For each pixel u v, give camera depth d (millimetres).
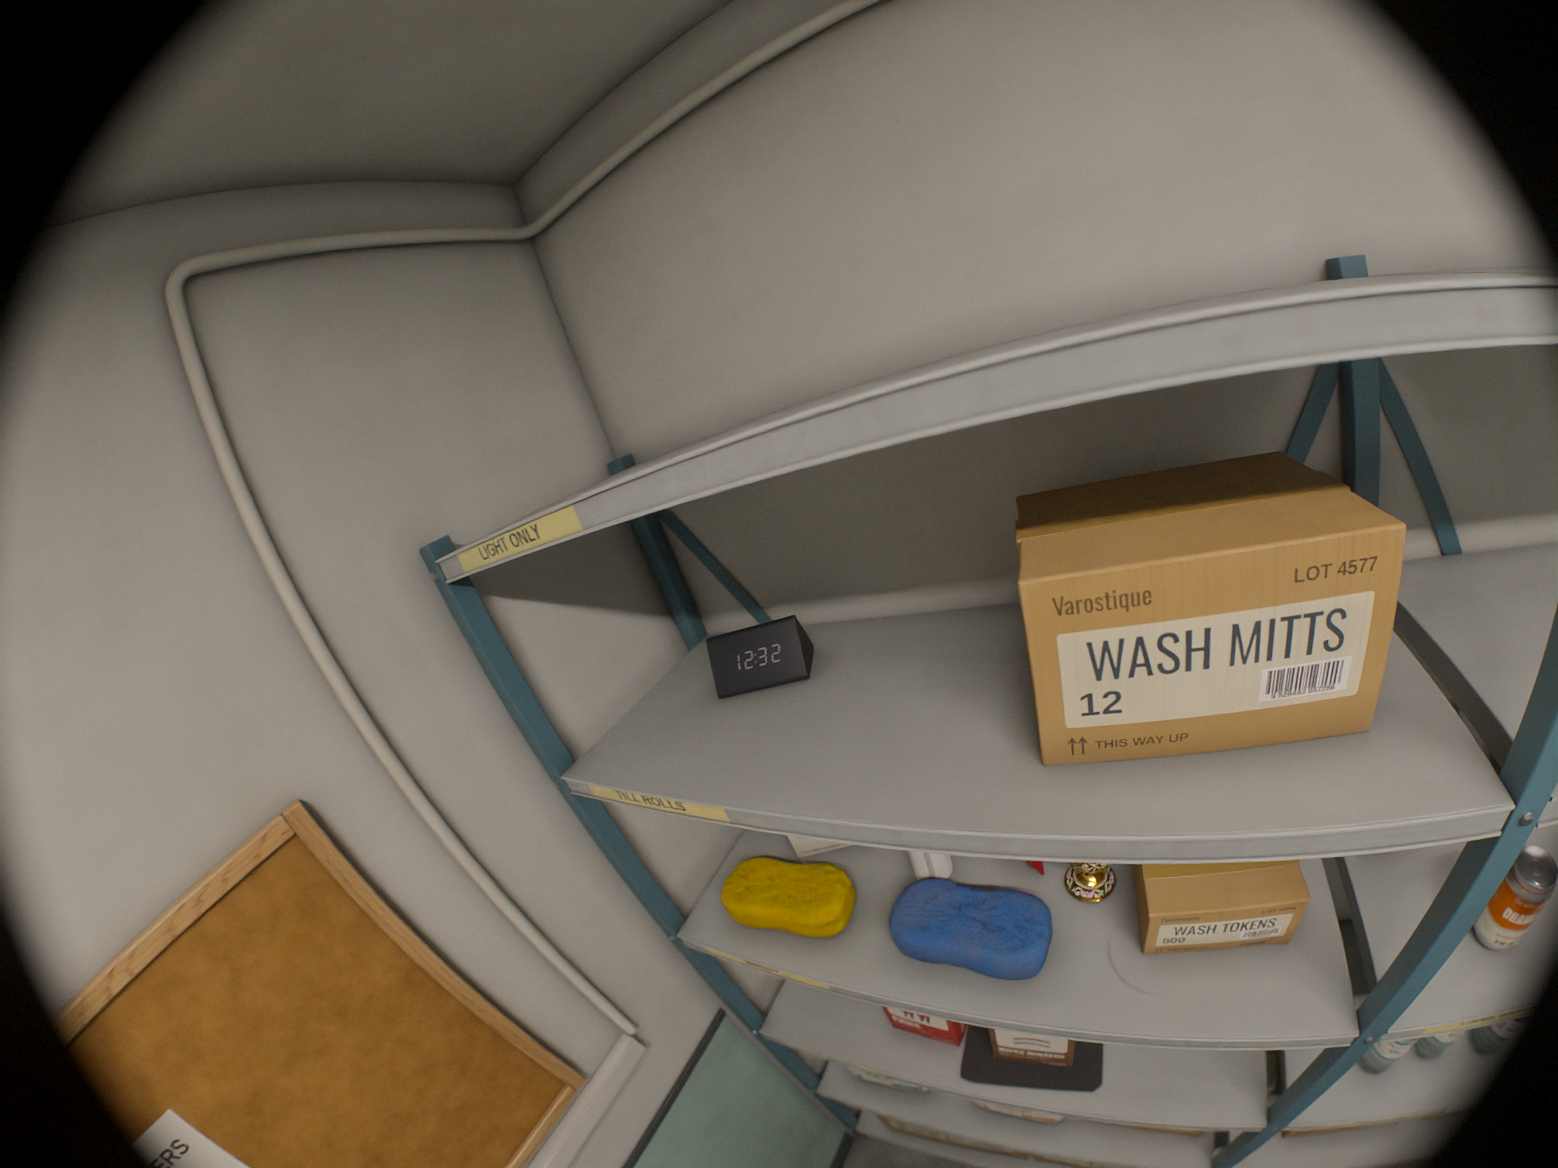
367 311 466
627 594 798
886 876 725
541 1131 493
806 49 406
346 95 298
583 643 719
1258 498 296
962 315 499
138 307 252
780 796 461
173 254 270
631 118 515
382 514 492
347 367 452
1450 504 324
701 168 522
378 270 472
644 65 470
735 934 713
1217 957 426
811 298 557
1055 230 416
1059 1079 612
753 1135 858
